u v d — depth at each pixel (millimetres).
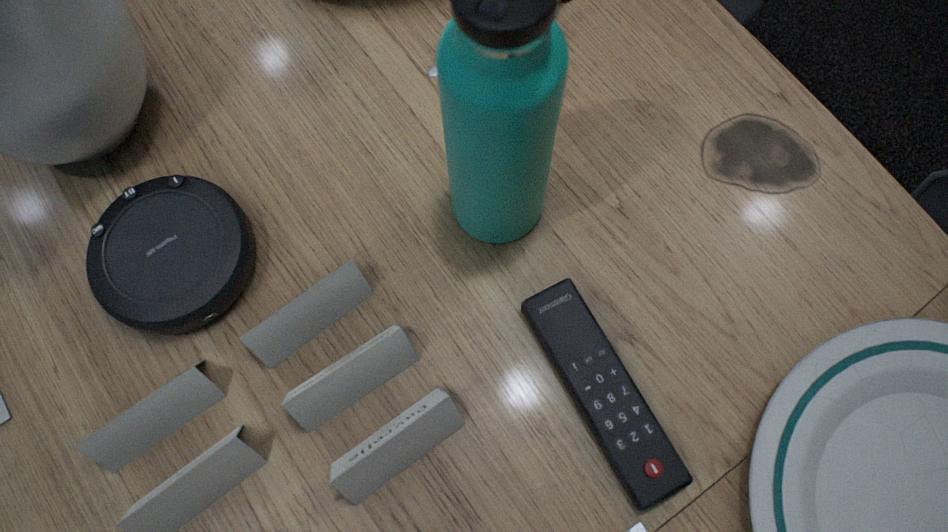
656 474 479
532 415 516
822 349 502
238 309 548
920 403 504
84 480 510
